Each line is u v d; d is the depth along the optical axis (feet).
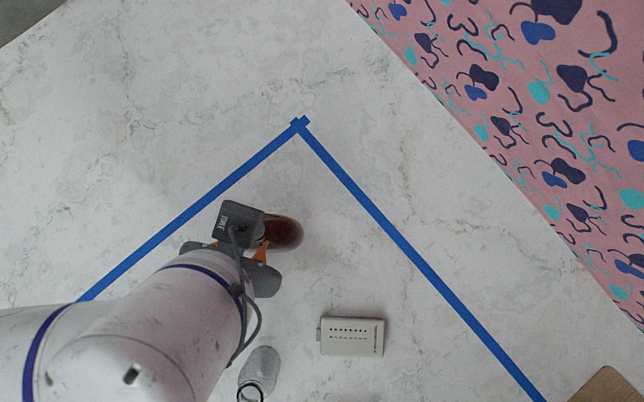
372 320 2.078
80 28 2.355
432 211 2.226
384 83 2.314
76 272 2.182
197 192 2.236
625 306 2.098
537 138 1.796
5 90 2.308
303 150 2.266
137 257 2.192
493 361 2.131
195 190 2.238
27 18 4.838
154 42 2.342
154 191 2.236
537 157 1.895
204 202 2.229
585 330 2.149
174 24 2.356
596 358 2.131
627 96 1.245
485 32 1.600
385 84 2.313
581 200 1.822
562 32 1.282
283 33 2.349
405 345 2.141
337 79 2.316
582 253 2.118
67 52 2.337
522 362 2.129
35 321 0.896
